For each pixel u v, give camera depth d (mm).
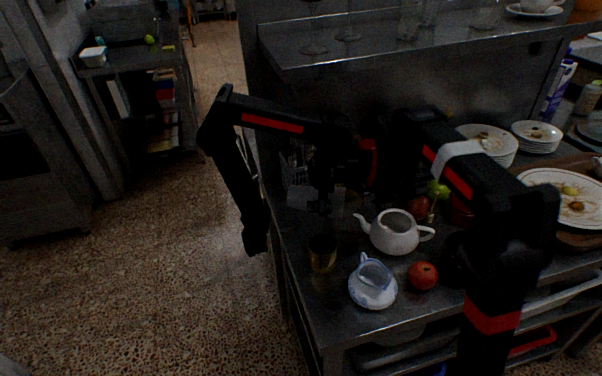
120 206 2457
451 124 1242
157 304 1811
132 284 1920
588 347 1429
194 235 2194
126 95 2644
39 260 2094
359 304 754
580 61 1770
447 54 767
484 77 1154
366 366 979
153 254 2086
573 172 1038
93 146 2231
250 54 887
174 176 2713
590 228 861
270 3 833
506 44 795
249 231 836
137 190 2594
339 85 1020
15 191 1905
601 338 1500
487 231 376
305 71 698
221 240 2148
